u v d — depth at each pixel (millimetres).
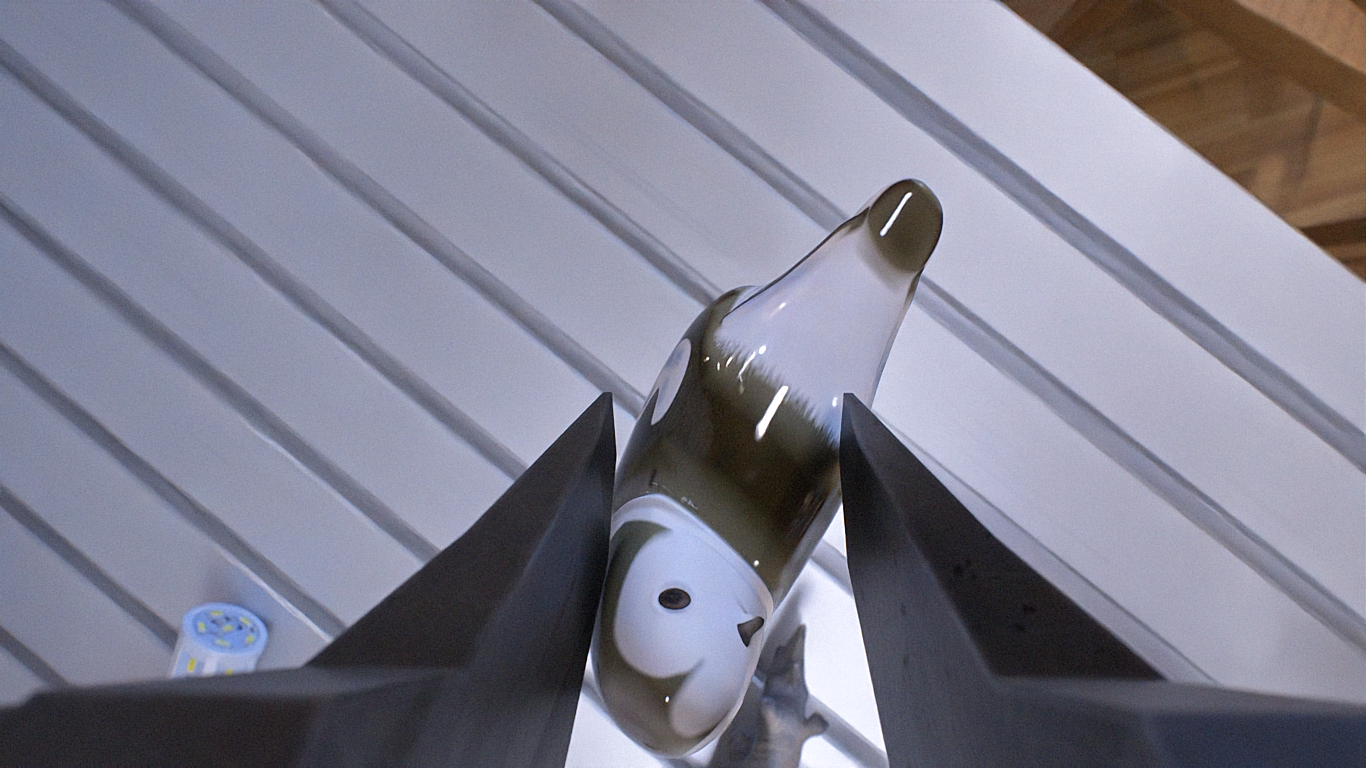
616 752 367
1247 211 323
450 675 70
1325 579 330
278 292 369
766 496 123
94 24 368
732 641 111
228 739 51
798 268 129
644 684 106
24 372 392
